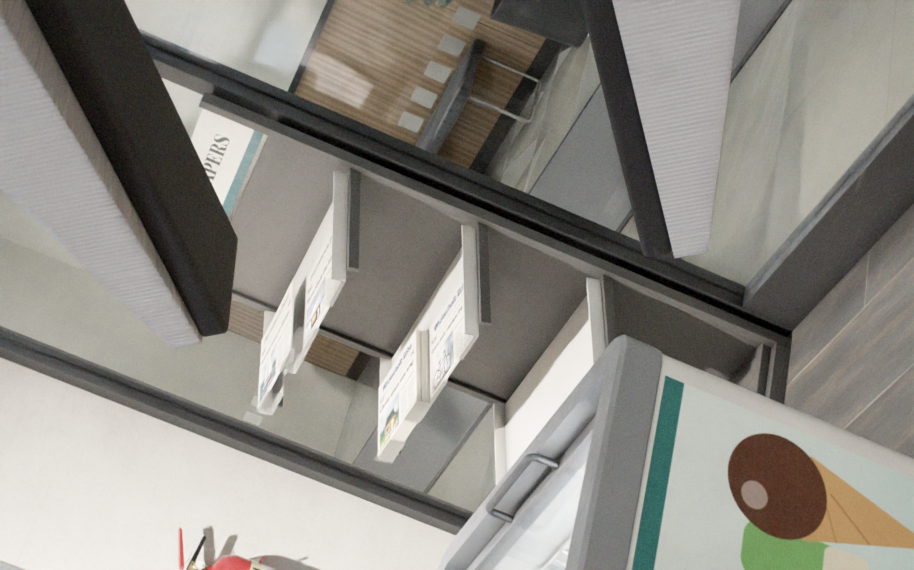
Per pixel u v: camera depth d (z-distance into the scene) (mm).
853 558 2188
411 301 4382
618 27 103
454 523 5228
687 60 102
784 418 2275
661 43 101
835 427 2309
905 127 3663
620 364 2226
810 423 2288
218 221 124
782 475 2221
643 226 115
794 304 4156
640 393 2208
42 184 109
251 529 5037
